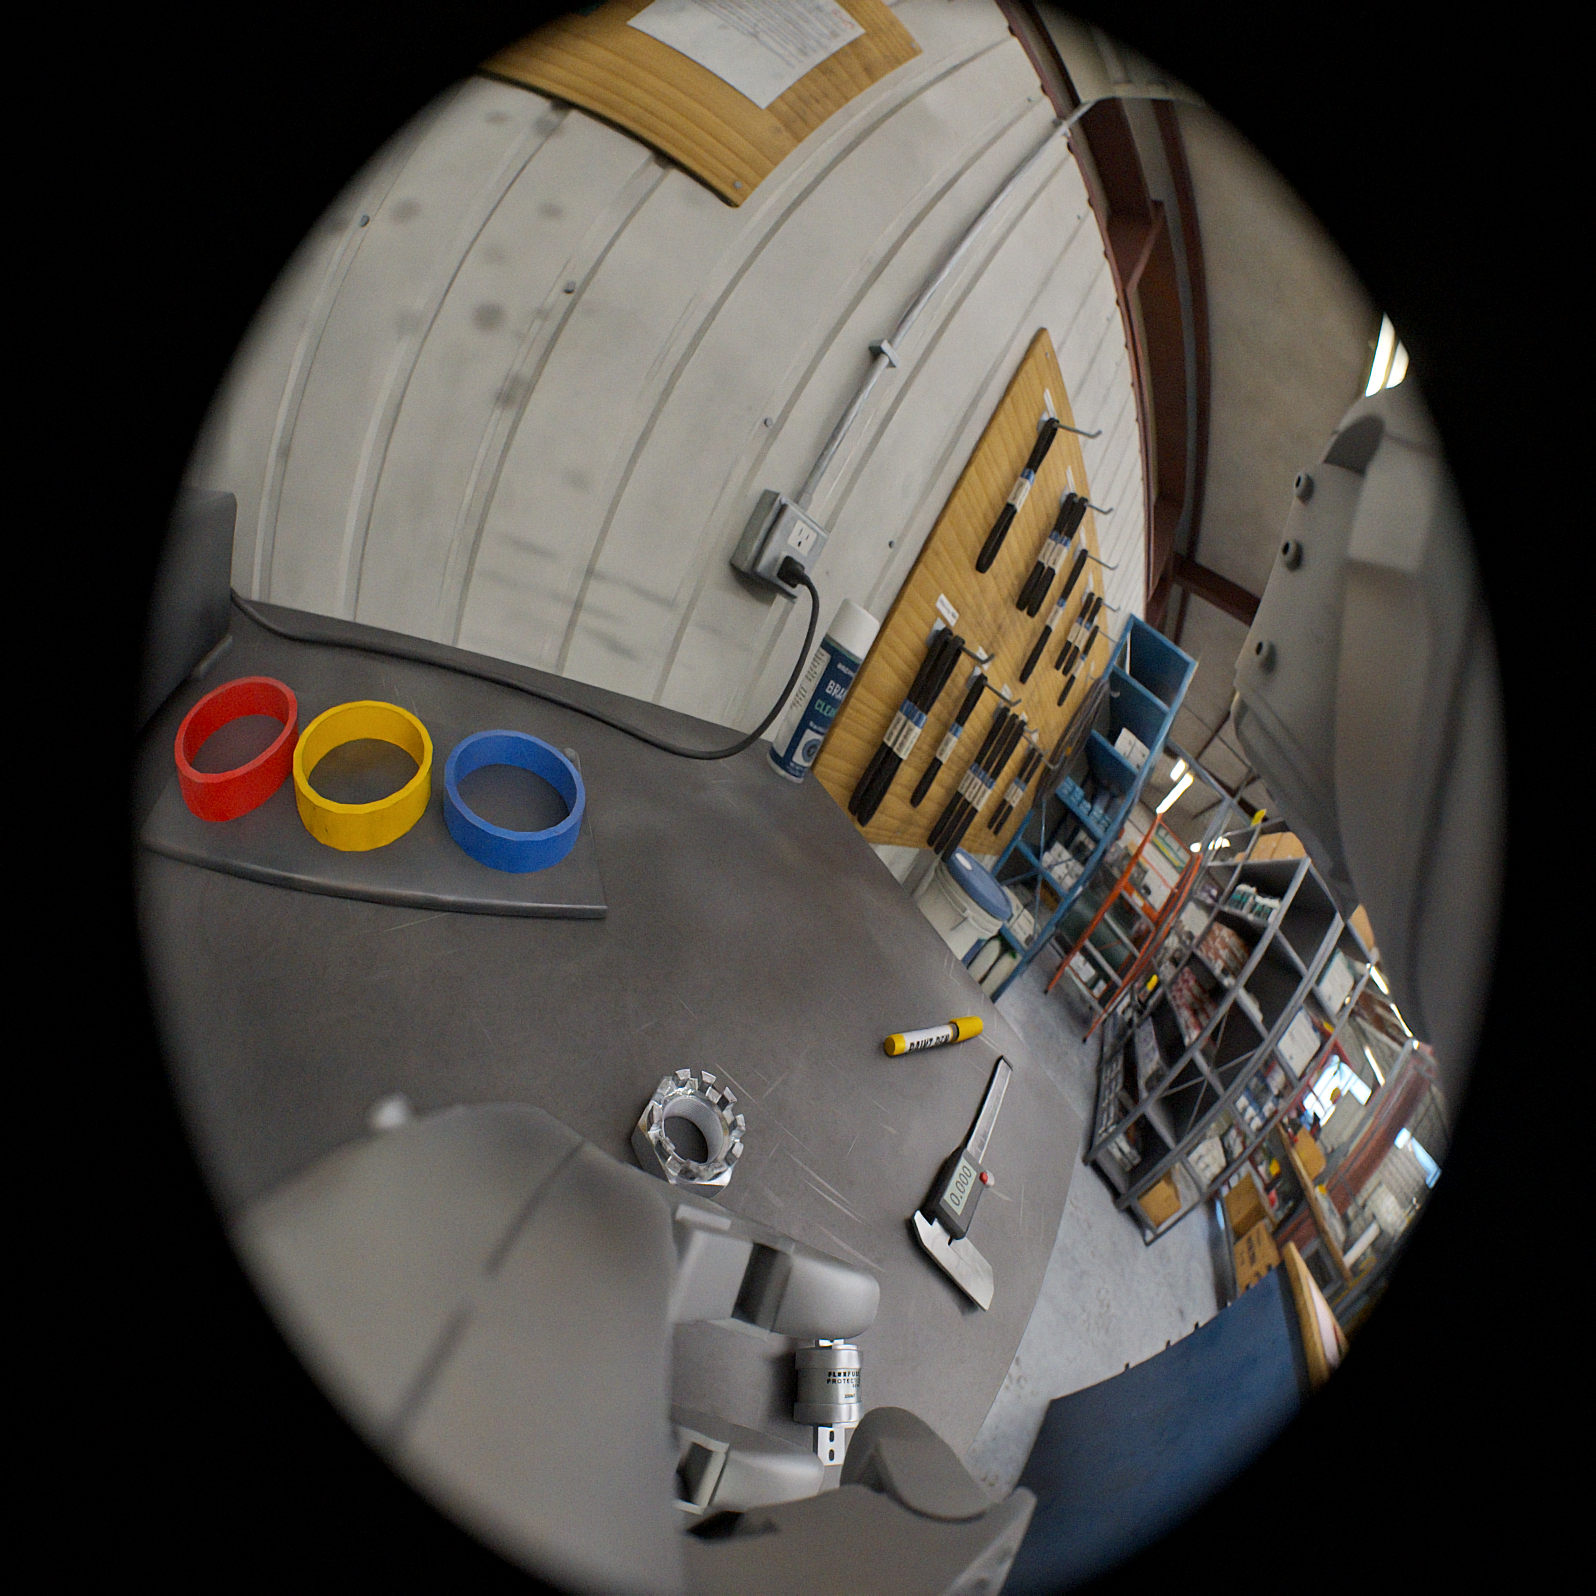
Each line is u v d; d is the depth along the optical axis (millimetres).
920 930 485
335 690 152
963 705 978
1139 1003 2857
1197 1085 1369
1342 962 653
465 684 285
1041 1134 294
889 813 1073
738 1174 162
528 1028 150
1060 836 3454
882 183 234
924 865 1482
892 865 1305
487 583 319
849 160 199
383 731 165
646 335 274
